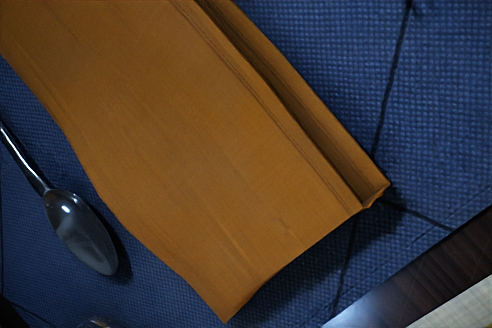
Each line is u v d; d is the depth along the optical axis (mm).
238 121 330
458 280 319
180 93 342
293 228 331
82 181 423
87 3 349
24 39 391
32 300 493
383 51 297
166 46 334
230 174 344
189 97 340
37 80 396
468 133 290
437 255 320
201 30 319
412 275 331
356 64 305
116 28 346
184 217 369
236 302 369
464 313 322
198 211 363
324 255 349
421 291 331
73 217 434
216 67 323
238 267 359
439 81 289
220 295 375
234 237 355
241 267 358
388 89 301
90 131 385
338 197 314
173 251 379
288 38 317
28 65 397
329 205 317
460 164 297
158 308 428
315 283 358
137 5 332
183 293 412
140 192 376
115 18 343
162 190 370
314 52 313
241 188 342
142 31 337
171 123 355
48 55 386
